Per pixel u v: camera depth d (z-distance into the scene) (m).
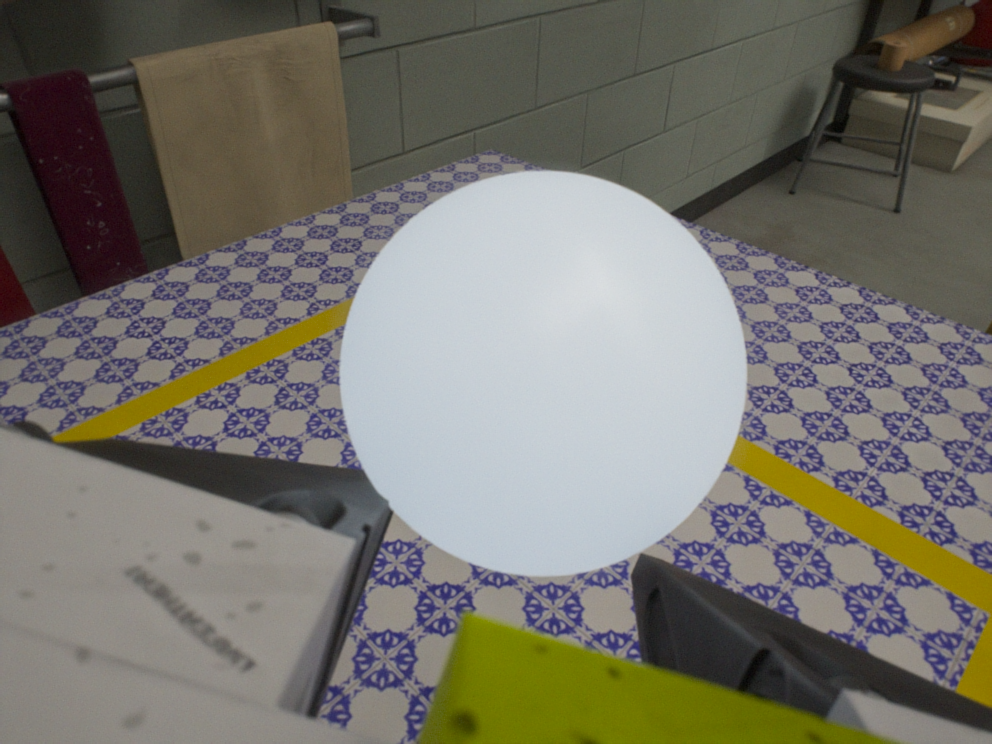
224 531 0.055
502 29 1.445
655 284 0.081
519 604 0.371
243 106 0.978
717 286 0.090
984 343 0.564
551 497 0.080
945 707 0.073
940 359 0.546
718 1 1.998
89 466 0.058
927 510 0.424
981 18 3.478
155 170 1.060
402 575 0.385
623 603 0.372
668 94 2.025
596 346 0.077
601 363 0.077
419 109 1.380
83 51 0.921
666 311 0.081
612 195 0.090
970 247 2.383
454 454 0.081
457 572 0.387
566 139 1.768
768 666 0.075
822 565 0.392
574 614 0.366
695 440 0.083
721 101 2.279
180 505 0.057
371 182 1.375
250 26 1.067
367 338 0.089
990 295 2.134
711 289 0.088
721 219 2.537
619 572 0.387
